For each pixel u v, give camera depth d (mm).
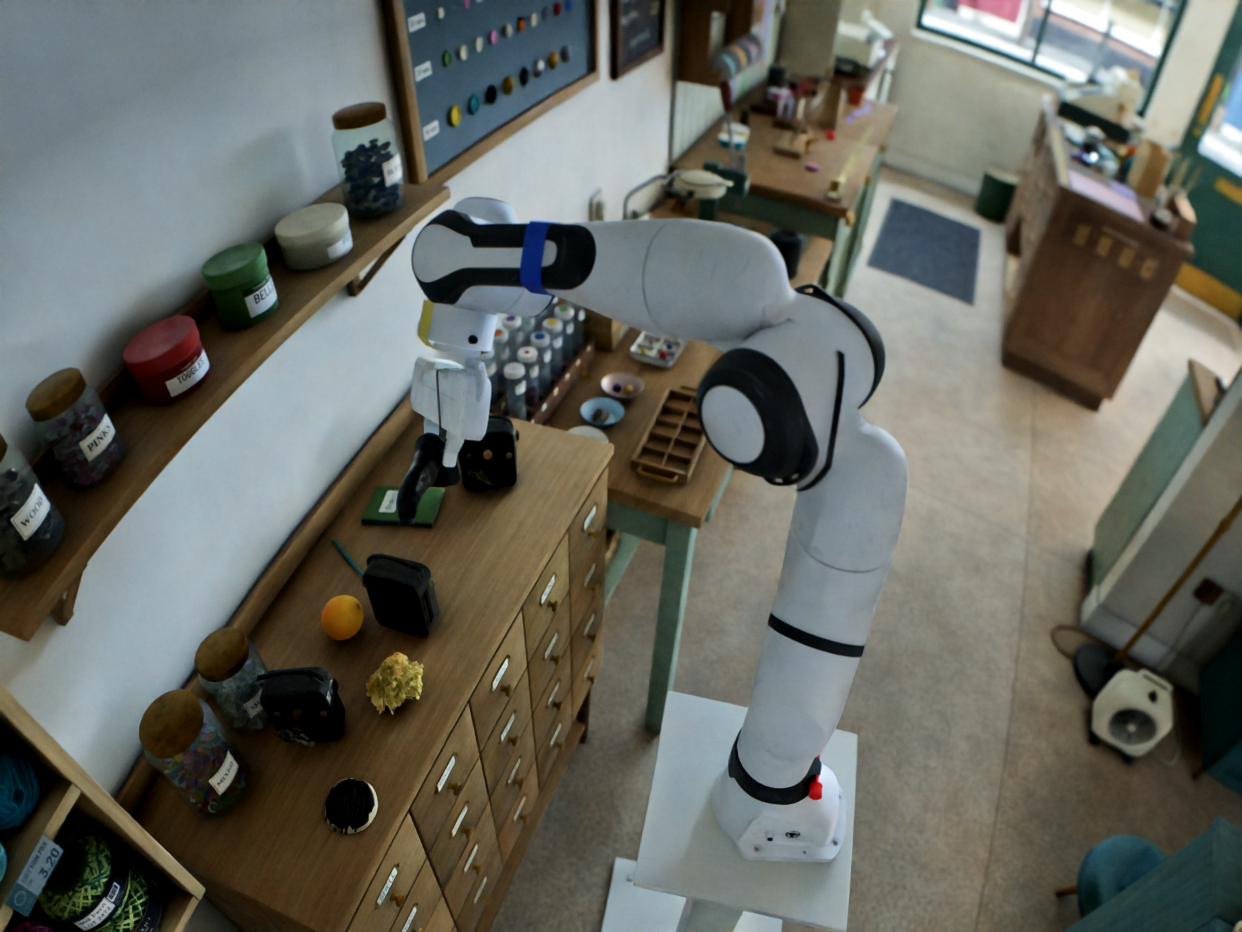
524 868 2034
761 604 2297
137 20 456
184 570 980
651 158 1737
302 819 1035
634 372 1561
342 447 1193
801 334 522
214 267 696
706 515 1542
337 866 1008
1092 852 1730
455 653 1114
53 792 676
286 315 760
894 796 2058
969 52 2722
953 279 3079
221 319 751
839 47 2255
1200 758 2070
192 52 536
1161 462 1777
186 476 901
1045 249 2209
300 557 1190
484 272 618
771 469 574
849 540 616
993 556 2363
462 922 1517
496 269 608
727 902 1108
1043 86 2676
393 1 695
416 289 1156
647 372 1560
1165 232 1860
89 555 656
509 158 1179
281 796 1049
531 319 1380
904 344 2828
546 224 560
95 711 926
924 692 2171
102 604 863
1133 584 1991
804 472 572
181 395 710
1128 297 2162
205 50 548
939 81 2996
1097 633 2226
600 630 1693
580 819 2073
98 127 507
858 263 3106
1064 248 2160
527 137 1190
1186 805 2014
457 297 675
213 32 539
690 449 1450
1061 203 2004
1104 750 2088
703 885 1118
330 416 1124
